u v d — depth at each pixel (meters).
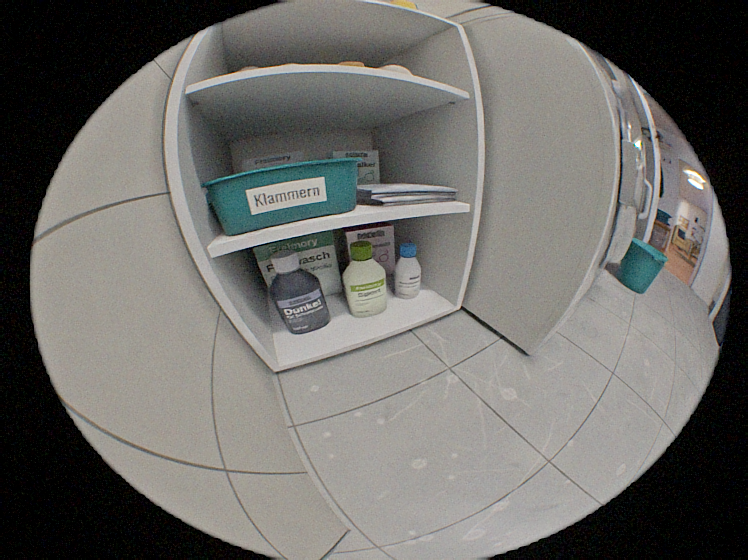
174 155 0.104
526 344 0.347
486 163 0.292
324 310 0.401
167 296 0.128
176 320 0.131
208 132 0.177
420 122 0.317
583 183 0.165
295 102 0.202
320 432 0.248
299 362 0.342
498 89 0.168
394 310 0.463
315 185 0.219
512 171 0.258
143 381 0.058
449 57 0.146
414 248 0.430
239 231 0.211
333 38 0.119
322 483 0.158
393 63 0.242
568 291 0.246
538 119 0.160
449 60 0.152
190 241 0.165
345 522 0.085
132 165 0.062
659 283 0.497
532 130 0.182
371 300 0.418
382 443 0.232
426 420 0.266
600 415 0.169
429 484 0.155
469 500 0.112
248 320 0.273
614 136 0.079
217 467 0.059
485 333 0.434
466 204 0.323
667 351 0.179
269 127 0.309
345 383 0.341
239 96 0.126
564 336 0.383
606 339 0.334
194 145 0.140
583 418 0.184
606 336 0.343
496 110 0.205
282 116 0.258
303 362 0.347
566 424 0.189
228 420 0.125
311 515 0.071
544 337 0.304
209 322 0.200
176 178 0.121
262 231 0.218
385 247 0.546
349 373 0.362
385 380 0.346
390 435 0.245
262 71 0.087
